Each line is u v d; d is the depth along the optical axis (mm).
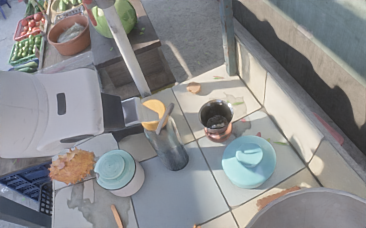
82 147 634
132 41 879
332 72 1173
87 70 232
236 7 2128
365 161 1038
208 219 438
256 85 641
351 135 1125
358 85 1001
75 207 496
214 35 2112
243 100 672
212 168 533
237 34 675
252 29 1974
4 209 608
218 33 2122
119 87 998
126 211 477
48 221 755
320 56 1240
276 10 1537
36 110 201
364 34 896
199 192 491
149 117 332
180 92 742
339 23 1029
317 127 415
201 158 560
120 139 623
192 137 613
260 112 629
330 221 211
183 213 457
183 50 2040
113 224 457
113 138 648
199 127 633
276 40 1662
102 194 517
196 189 498
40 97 212
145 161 578
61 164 519
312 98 1423
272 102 574
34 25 1814
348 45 1008
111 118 267
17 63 1511
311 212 217
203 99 705
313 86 1380
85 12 1543
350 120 1109
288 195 223
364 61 931
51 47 1311
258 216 214
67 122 205
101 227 454
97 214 478
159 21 2425
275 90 539
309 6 1209
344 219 208
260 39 1896
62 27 1336
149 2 2741
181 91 744
